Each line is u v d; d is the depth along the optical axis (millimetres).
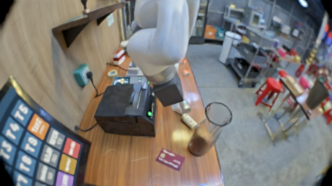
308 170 726
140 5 213
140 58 228
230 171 1036
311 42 4101
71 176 145
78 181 154
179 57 206
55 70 286
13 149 62
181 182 309
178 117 488
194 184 303
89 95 523
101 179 292
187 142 411
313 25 2494
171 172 333
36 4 135
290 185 704
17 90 95
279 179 826
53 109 277
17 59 129
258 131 1375
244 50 1799
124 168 332
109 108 350
